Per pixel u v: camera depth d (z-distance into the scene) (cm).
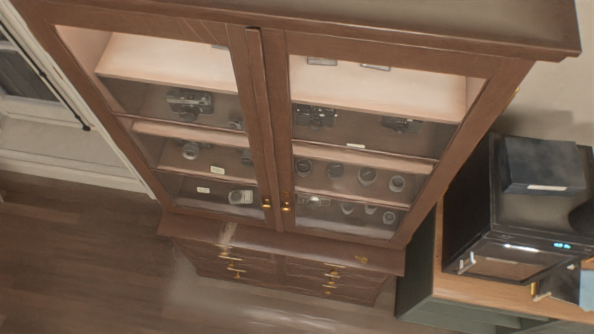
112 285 252.7
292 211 158.8
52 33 91.6
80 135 261.1
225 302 247.1
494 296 161.8
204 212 177.9
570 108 139.0
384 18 70.7
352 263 174.6
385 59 80.7
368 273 186.4
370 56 80.7
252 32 79.4
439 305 206.4
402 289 228.7
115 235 266.3
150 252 261.1
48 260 260.2
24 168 278.1
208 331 240.3
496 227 121.5
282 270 209.7
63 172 271.7
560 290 161.2
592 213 112.1
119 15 83.1
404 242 166.6
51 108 249.5
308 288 235.8
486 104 86.8
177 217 184.9
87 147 257.2
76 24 87.7
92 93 110.3
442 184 119.8
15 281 255.0
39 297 250.6
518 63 75.6
